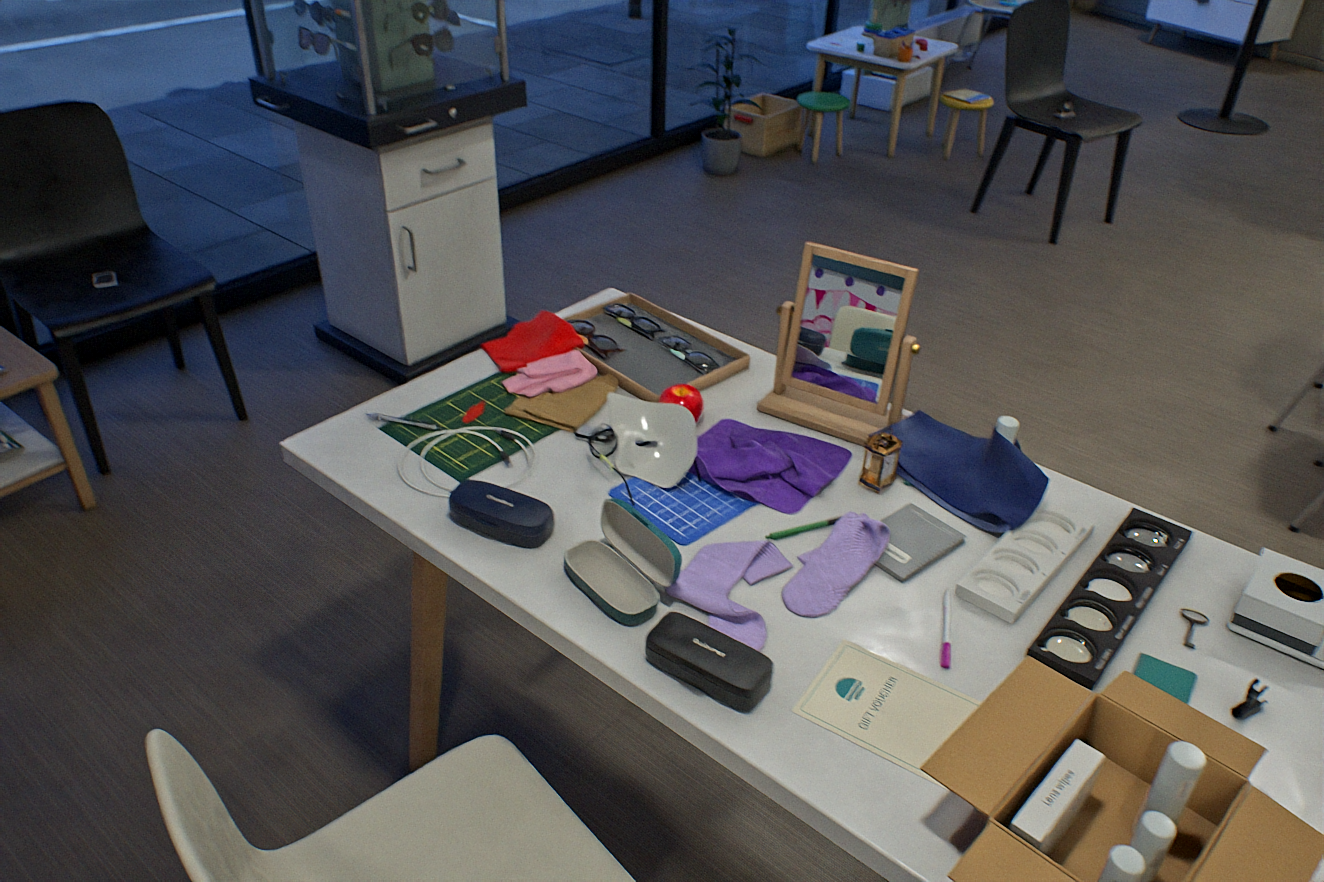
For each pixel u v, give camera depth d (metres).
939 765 1.090
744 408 1.817
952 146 5.354
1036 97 4.434
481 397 1.820
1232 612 1.419
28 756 2.080
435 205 3.110
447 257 3.226
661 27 4.790
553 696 2.238
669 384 1.863
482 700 2.225
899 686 1.291
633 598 1.406
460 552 1.480
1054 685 1.187
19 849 1.911
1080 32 7.521
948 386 3.360
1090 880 1.075
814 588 1.425
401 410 1.784
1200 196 4.836
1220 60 6.931
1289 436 3.165
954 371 3.441
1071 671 1.298
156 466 2.891
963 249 4.271
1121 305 3.877
